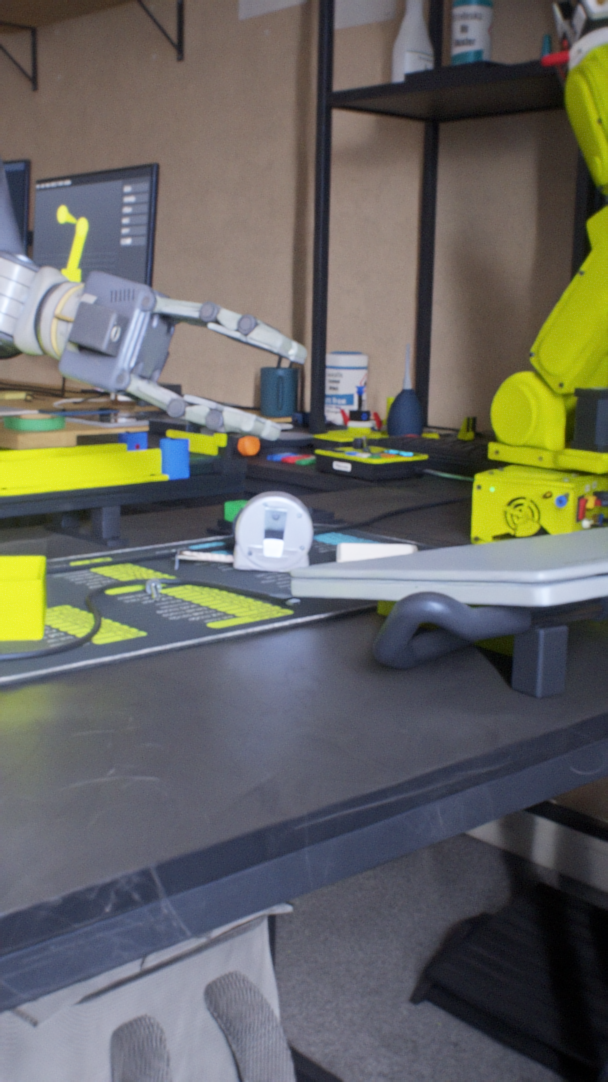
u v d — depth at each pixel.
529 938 1.834
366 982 1.872
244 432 0.933
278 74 2.584
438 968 1.798
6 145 3.400
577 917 1.864
